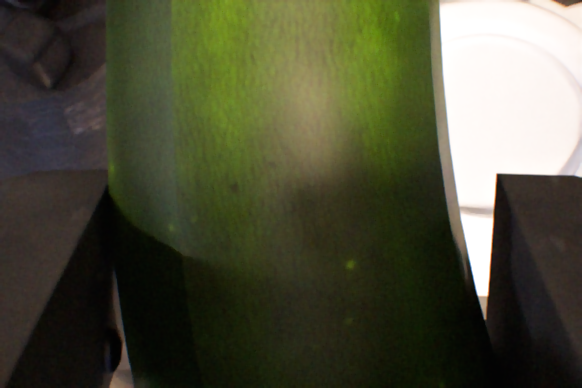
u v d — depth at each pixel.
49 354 0.110
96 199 0.135
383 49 0.124
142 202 0.128
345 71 0.123
